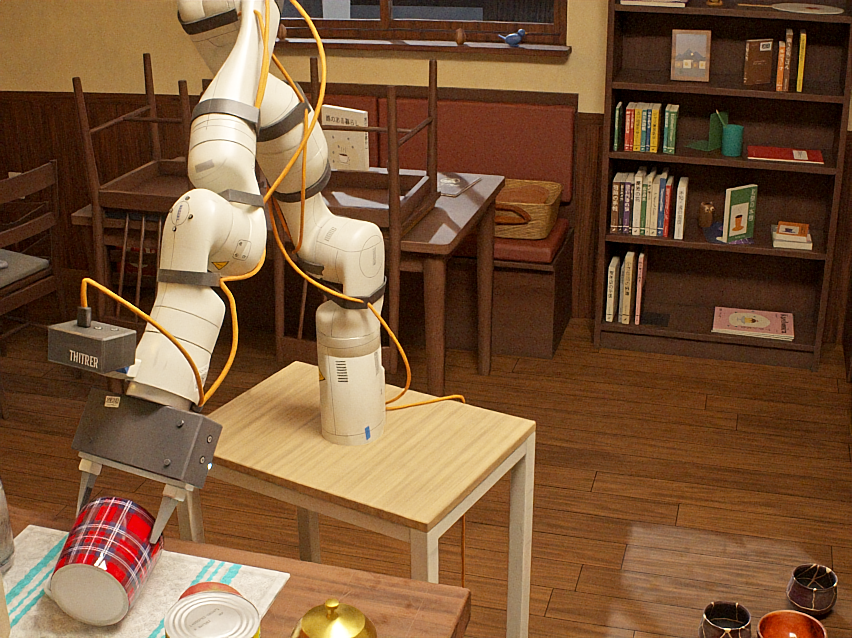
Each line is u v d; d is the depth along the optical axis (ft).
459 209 11.038
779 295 13.489
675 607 8.880
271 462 5.289
